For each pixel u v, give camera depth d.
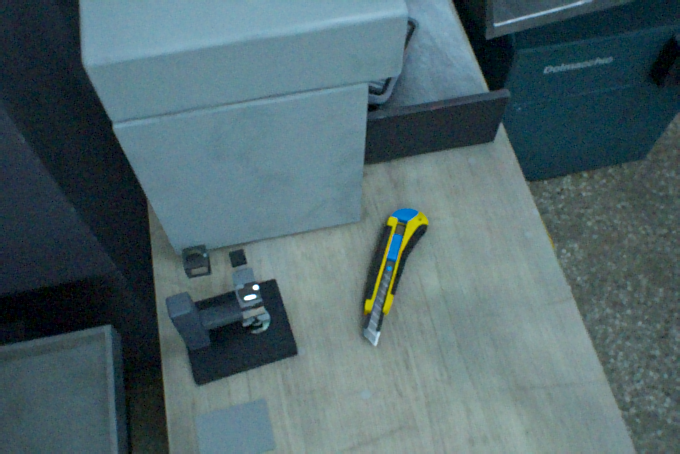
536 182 2.119
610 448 0.884
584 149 1.968
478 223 1.046
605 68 1.633
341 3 0.663
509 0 1.380
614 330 1.885
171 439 0.888
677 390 1.804
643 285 1.951
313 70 0.704
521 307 0.979
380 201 1.064
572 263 1.984
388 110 0.988
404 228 1.027
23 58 0.956
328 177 0.900
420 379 0.928
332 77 0.720
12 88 0.888
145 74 0.657
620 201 2.087
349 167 0.889
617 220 2.054
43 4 1.110
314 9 0.659
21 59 0.946
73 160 1.114
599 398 0.916
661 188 2.110
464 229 1.041
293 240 1.030
